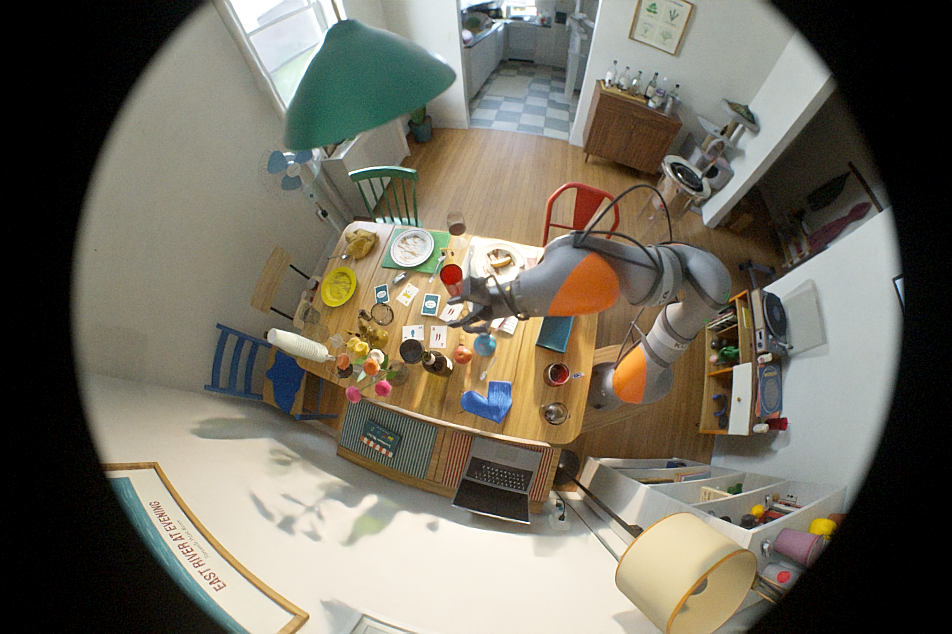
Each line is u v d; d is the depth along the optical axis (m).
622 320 1.808
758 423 0.855
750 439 1.042
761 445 0.916
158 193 0.433
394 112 0.245
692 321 0.542
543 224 2.098
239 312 1.137
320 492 0.692
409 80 0.232
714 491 0.640
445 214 2.155
